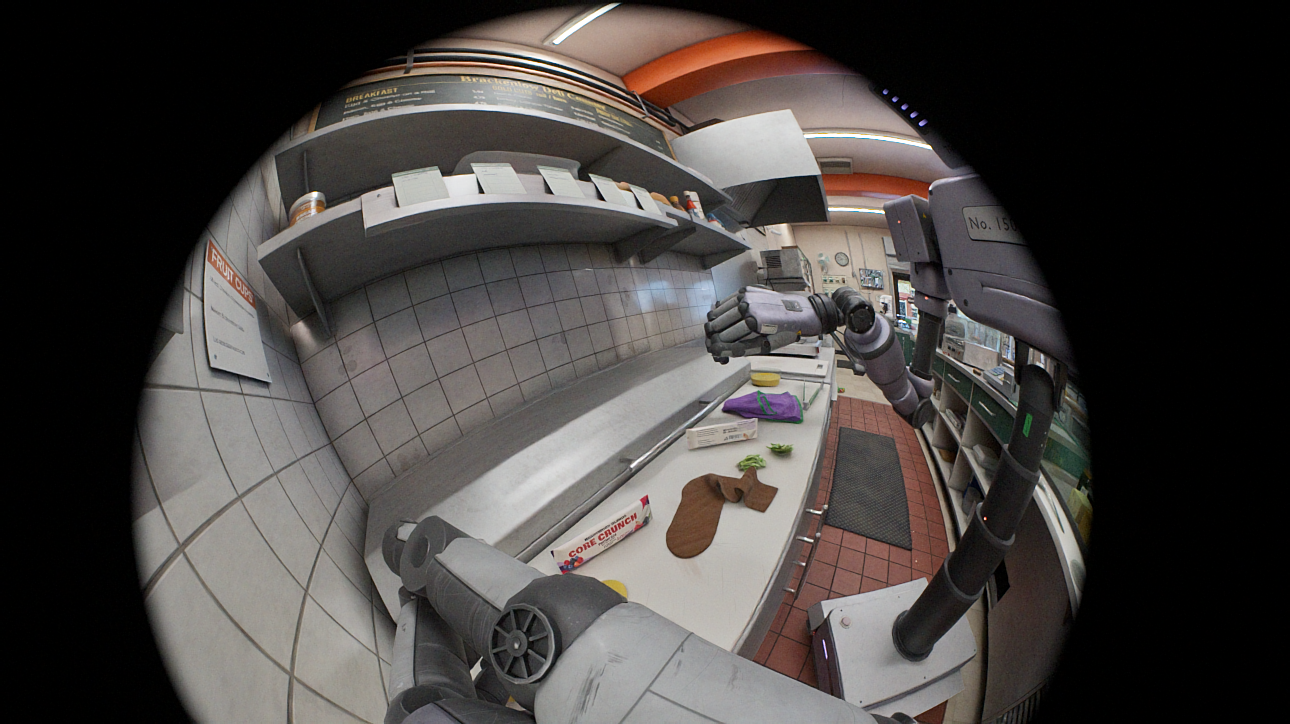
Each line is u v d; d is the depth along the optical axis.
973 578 0.222
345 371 0.407
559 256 0.708
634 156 0.498
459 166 0.330
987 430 0.528
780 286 1.880
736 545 0.315
